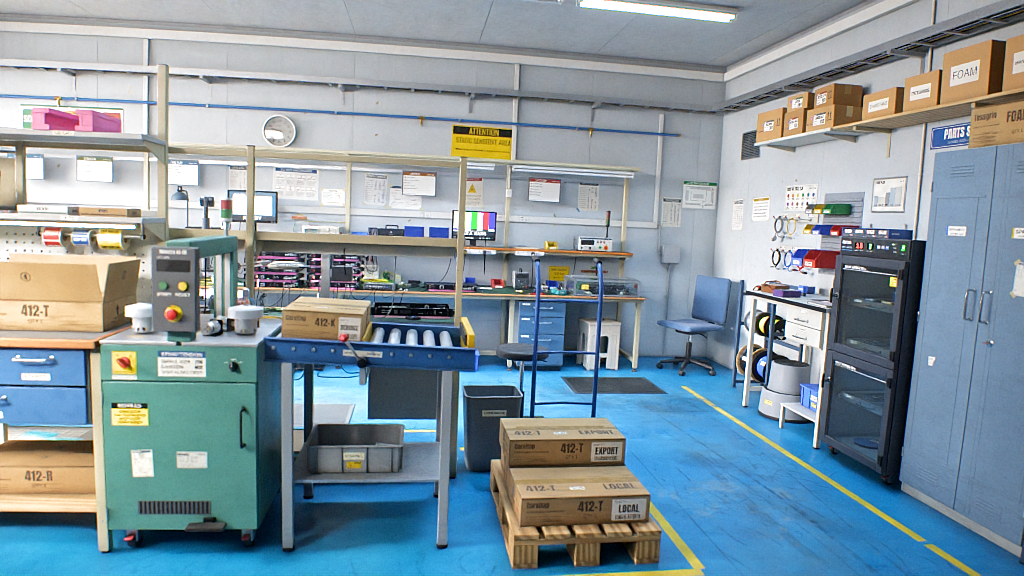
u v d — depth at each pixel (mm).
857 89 4393
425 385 3421
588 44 5982
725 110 6320
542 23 5405
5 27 5486
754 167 5959
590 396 5094
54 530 2579
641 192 6554
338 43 5924
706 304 6223
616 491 2648
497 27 5578
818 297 4599
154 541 2554
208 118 5875
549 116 6334
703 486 3396
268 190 6024
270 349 2483
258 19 5581
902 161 4082
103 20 5645
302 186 6064
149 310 2432
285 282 5426
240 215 5852
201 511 2430
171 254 2275
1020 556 2650
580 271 6551
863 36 4470
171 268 2279
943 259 3165
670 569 2548
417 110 6144
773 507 3162
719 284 6095
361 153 5689
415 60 6090
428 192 6134
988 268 2898
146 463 2381
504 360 6261
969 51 3260
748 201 6056
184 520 2425
